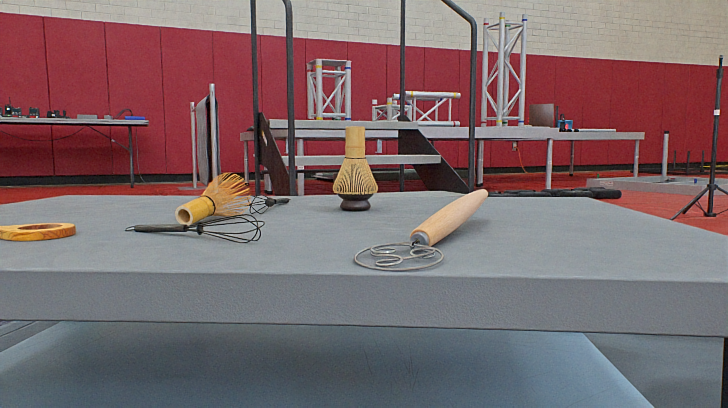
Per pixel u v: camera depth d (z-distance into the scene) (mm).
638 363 1062
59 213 814
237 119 7124
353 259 474
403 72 3477
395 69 7902
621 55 9545
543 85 8916
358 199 821
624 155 9715
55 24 6274
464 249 518
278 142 7356
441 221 544
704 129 10390
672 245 539
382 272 426
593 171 9338
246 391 749
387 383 771
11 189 5748
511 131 4648
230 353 886
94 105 6492
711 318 407
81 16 6413
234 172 7231
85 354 890
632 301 411
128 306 443
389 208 862
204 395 738
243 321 437
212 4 6936
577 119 9246
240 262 464
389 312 427
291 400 721
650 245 539
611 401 721
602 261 465
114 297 444
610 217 747
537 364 839
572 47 9135
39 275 447
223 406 707
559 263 457
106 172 6605
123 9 6568
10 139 6215
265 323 436
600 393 743
